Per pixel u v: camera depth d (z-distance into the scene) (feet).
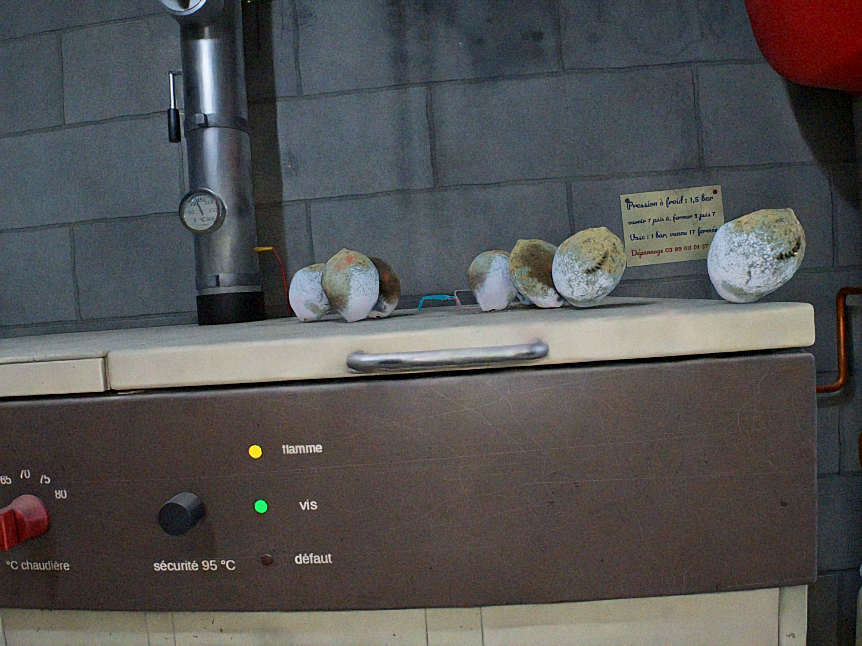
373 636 1.299
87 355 1.266
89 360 1.267
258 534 1.262
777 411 1.179
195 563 1.273
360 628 1.299
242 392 1.251
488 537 1.230
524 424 1.213
